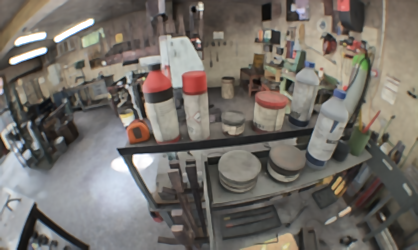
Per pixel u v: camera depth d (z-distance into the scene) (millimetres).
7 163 1532
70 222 1083
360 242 333
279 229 506
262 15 3490
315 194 613
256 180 356
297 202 600
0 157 1507
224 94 3817
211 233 228
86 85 3343
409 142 642
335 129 298
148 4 2229
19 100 1111
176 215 215
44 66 3019
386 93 919
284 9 2493
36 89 2847
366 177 1072
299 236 461
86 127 2984
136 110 3550
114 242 1045
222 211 606
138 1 2333
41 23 1027
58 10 1055
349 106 1364
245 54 4206
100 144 2404
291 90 2207
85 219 1180
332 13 1344
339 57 1558
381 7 556
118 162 2025
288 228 502
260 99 420
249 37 3921
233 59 4262
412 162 533
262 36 3349
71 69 3474
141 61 2694
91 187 1586
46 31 1465
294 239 455
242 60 4304
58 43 2819
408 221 436
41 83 3110
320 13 1598
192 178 340
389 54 738
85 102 3996
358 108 1241
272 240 467
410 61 481
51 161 1862
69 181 1606
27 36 987
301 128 474
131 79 2535
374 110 1141
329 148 329
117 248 998
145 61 2710
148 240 1129
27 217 372
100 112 3666
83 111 3903
